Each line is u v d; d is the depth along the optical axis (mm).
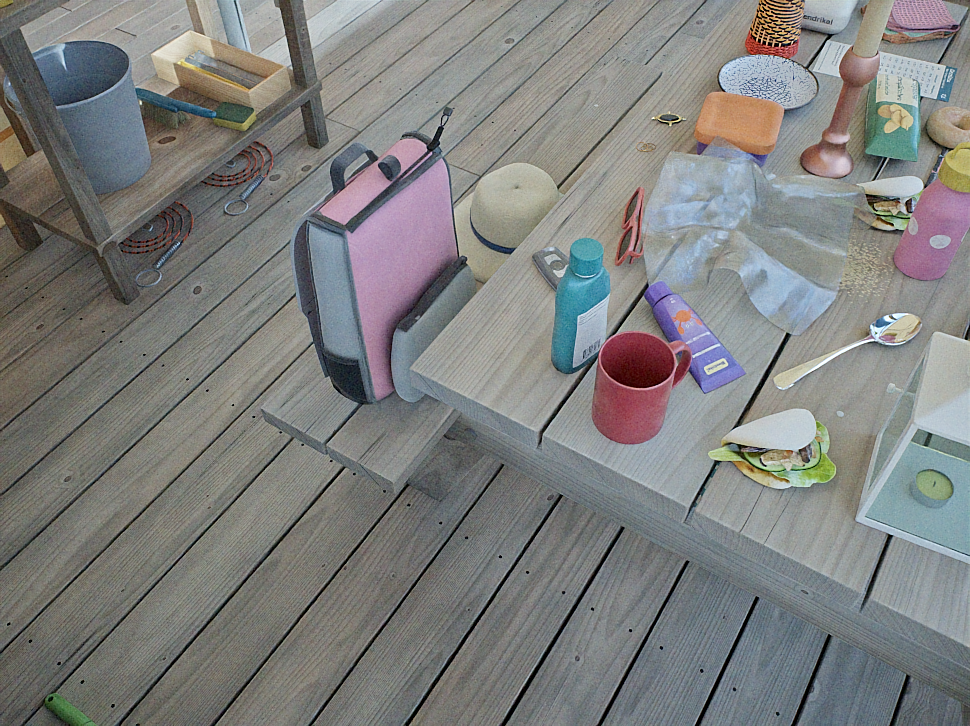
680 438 963
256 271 2235
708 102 1285
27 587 1673
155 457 1862
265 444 1879
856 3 1502
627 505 1323
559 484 1393
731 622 1608
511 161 1771
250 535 1738
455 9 3058
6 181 2141
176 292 2180
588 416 984
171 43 2429
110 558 1710
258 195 2418
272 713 1514
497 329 1071
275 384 1985
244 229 2328
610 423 941
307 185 2444
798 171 1260
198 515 1769
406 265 1214
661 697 1522
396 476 1291
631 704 1515
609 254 1154
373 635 1603
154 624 1621
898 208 1160
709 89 1397
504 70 2805
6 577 1687
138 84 2783
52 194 2119
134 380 1999
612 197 1229
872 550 872
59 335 2092
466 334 1066
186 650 1589
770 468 912
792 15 1394
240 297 2165
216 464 1848
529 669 1558
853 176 1251
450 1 3095
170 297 2169
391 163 1134
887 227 1167
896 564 862
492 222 1523
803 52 1464
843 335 1056
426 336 1253
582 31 2952
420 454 1330
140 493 1805
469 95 2717
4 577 1687
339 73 2807
